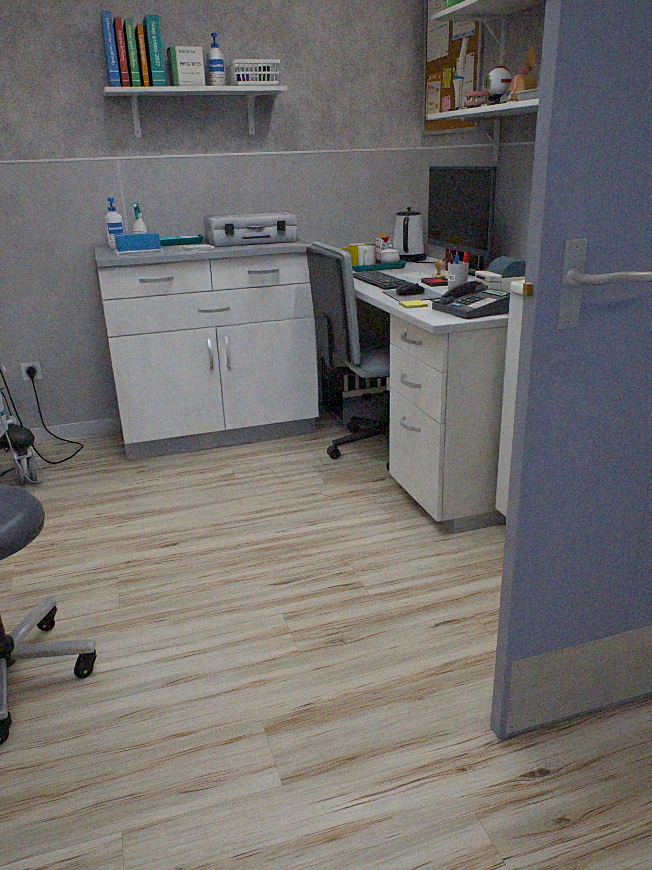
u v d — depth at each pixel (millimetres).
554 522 1365
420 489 2450
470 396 2218
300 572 2207
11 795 1459
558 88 1053
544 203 1115
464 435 2264
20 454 2756
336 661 1813
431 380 2235
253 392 3085
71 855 1328
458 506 2360
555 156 1091
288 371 3100
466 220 2738
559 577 1423
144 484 2847
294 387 3136
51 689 1750
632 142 1123
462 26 2858
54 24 2768
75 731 1618
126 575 2223
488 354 2183
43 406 3276
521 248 2702
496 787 1439
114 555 2339
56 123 2890
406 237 3234
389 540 2372
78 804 1433
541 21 2401
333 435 3279
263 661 1822
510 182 2708
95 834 1368
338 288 2571
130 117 2965
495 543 2332
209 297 2877
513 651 1459
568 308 1193
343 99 3201
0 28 2719
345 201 3366
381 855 1307
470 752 1525
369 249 3079
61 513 2633
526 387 1239
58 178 2959
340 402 3669
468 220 2723
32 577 2230
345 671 1777
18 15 2722
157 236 2795
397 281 2741
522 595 1409
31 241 3013
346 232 3422
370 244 3374
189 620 1995
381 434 3272
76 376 3273
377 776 1474
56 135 2905
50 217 3003
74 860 1318
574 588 1448
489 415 2266
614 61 1065
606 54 1057
